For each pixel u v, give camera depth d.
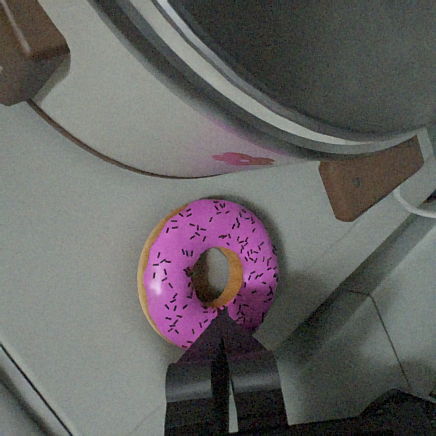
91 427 0.276
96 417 0.277
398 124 0.166
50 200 0.259
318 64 0.137
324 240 0.384
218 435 0.166
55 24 0.152
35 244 0.255
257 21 0.124
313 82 0.139
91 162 0.272
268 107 0.139
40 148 0.255
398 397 0.385
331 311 0.426
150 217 0.294
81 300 0.270
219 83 0.140
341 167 0.203
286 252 0.360
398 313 0.444
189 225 0.273
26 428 0.261
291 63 0.133
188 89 0.136
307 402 0.378
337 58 0.139
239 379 0.178
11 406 0.257
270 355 0.183
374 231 0.421
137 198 0.289
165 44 0.129
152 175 0.267
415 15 0.152
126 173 0.284
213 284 0.323
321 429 0.159
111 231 0.280
